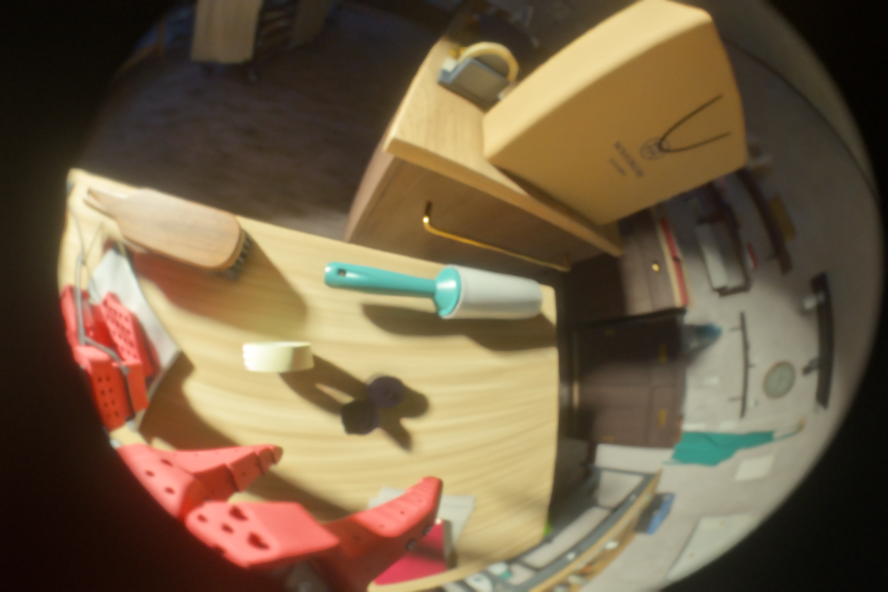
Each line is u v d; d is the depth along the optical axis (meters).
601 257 1.645
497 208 0.403
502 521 0.180
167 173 0.477
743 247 0.892
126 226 0.052
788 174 0.634
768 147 0.756
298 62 1.065
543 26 2.443
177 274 0.108
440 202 0.387
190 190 0.578
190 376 0.089
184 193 0.554
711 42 0.075
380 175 0.323
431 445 0.195
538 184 0.364
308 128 1.042
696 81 0.133
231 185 0.729
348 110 1.238
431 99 0.304
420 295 0.216
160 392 0.057
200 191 0.616
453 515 0.158
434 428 0.205
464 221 0.448
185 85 0.452
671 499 0.570
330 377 0.172
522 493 0.219
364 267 0.190
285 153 0.933
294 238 0.192
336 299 0.201
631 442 0.986
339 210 1.049
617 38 0.147
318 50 1.200
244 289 0.150
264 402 0.127
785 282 0.682
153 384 0.052
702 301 1.235
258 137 0.844
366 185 0.517
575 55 0.201
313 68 1.139
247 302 0.149
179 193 0.534
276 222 0.846
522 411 0.275
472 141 0.320
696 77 0.128
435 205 0.396
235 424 0.099
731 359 0.911
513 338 0.309
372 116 1.339
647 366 1.157
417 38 2.175
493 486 0.205
